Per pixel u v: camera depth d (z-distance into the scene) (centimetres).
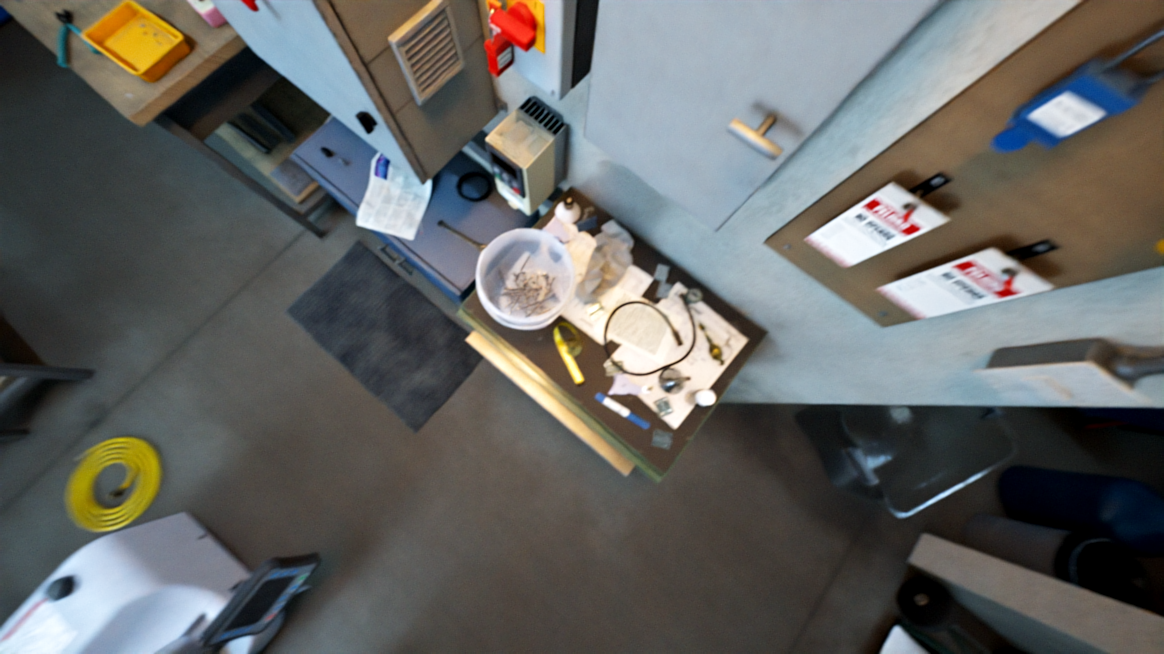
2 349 168.6
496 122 94.5
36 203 184.8
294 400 165.9
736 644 148.0
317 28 51.5
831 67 29.1
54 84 200.3
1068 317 42.1
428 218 119.3
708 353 84.7
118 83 100.4
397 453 161.7
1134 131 27.7
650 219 82.6
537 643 146.9
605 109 49.2
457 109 77.8
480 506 157.6
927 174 38.7
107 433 161.4
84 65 101.5
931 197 40.2
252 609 113.3
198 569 136.3
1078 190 32.1
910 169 39.4
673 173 50.2
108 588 117.7
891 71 35.5
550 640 147.2
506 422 165.4
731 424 166.9
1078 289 39.4
